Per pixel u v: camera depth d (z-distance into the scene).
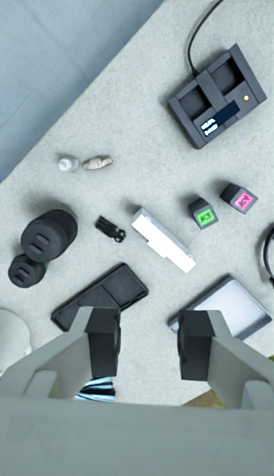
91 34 0.559
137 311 0.665
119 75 0.497
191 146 0.528
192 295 0.638
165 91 0.499
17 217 0.608
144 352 0.706
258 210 0.558
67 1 0.424
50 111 0.725
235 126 0.509
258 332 0.657
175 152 0.534
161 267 0.620
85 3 0.463
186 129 0.480
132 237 0.601
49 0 0.393
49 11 0.411
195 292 0.635
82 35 0.535
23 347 0.695
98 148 0.543
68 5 0.433
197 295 0.637
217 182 0.546
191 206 0.541
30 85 0.543
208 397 1.699
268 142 0.514
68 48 0.535
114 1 0.526
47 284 0.661
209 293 0.619
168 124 0.518
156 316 0.666
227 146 0.522
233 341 0.076
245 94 0.454
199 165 0.538
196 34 0.466
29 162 0.564
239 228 0.574
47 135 0.543
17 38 0.408
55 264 0.640
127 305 0.647
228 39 0.465
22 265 0.548
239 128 0.510
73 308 0.670
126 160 0.547
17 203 0.597
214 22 0.459
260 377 0.064
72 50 0.552
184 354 0.082
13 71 0.466
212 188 0.551
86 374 0.085
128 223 0.591
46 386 0.061
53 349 0.074
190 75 0.487
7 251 0.639
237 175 0.539
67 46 0.526
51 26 0.442
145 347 0.701
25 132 0.715
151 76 0.493
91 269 0.637
